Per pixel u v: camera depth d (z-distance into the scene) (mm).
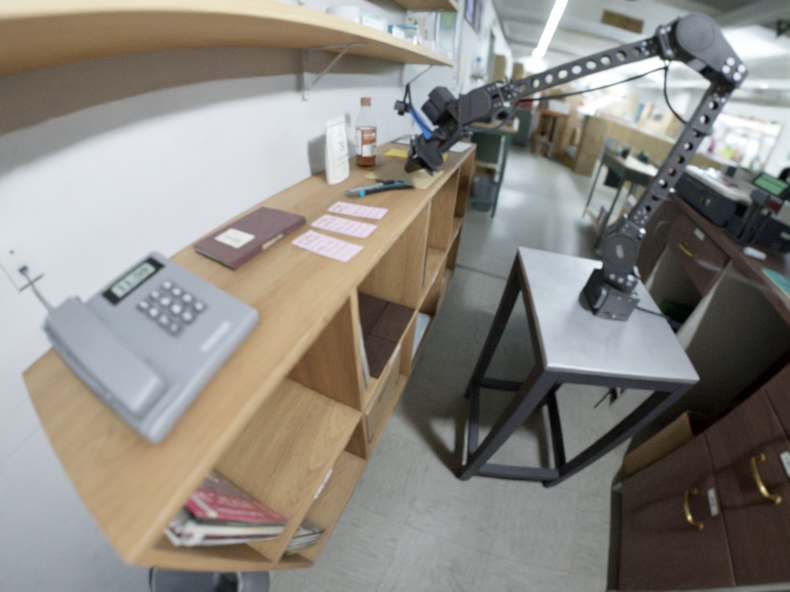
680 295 1011
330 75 722
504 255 2103
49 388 225
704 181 719
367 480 915
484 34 2653
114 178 327
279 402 663
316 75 671
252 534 335
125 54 263
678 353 444
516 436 1041
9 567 170
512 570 654
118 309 264
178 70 352
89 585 295
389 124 1182
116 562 368
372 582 645
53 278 272
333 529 773
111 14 129
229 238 474
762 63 1712
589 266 684
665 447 689
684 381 400
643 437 964
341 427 623
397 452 1003
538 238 2353
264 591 559
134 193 367
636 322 518
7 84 147
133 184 360
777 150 2239
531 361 1340
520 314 1606
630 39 2944
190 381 247
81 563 290
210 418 239
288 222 520
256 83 514
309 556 648
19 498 211
